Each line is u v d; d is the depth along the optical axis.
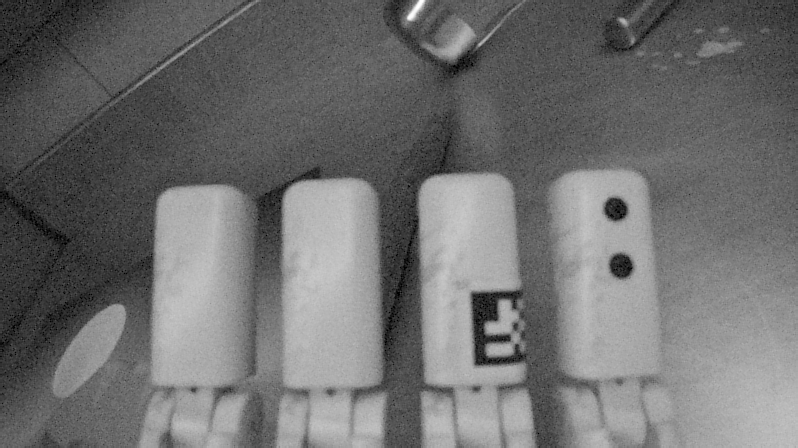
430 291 0.057
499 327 0.055
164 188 0.465
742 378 0.108
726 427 0.103
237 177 0.378
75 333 0.329
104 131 0.450
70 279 0.430
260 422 0.063
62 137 0.475
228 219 0.060
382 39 0.433
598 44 0.249
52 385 0.291
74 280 0.421
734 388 0.108
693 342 0.121
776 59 0.174
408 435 0.146
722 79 0.183
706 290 0.129
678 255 0.141
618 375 0.053
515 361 0.054
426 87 0.317
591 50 0.248
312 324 0.056
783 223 0.129
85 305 0.356
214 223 0.059
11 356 0.377
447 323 0.055
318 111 0.389
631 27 0.218
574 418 0.054
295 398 0.059
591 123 0.206
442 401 0.057
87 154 0.464
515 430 0.054
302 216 0.058
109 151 0.466
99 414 0.238
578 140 0.203
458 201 0.057
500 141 0.231
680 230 0.147
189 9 0.412
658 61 0.212
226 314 0.058
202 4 0.411
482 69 0.295
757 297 0.119
